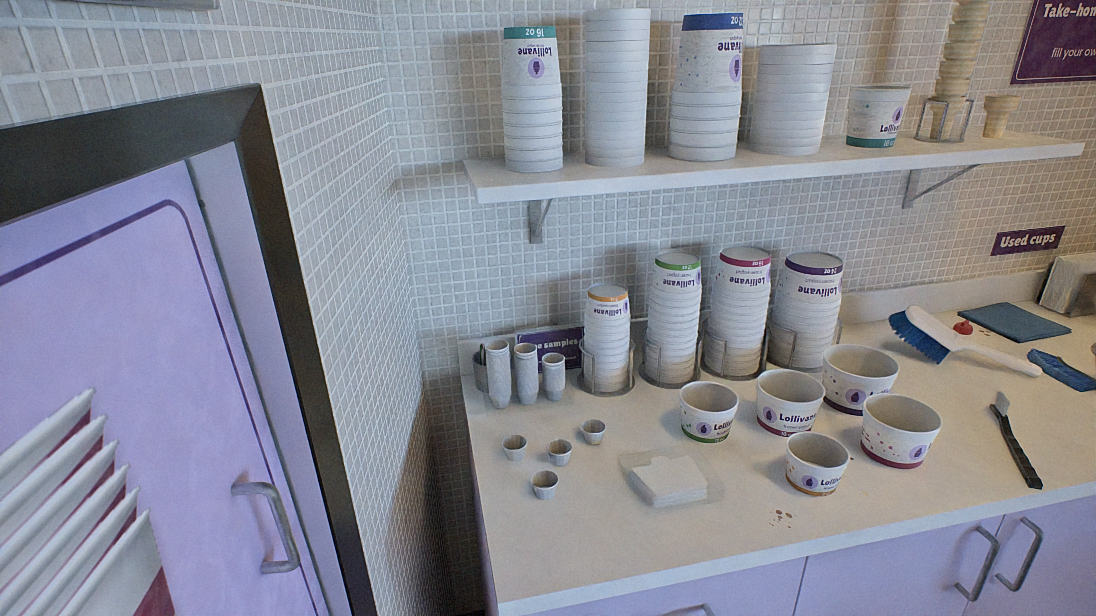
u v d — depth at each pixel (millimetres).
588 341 1123
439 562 1331
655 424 1052
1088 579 1062
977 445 973
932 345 1210
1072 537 990
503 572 770
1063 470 913
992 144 1048
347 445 715
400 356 1022
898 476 912
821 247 1294
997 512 870
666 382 1166
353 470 734
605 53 887
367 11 890
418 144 1027
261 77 518
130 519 380
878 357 1098
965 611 1017
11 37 263
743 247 1167
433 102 1004
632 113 924
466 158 1055
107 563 358
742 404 1100
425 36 959
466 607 1536
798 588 887
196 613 443
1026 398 1091
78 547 336
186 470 443
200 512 457
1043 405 1069
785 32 1079
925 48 1149
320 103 667
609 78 899
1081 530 987
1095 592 1088
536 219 1123
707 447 990
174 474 428
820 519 837
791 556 810
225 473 496
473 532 1432
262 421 567
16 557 297
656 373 1170
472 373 1222
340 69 746
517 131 912
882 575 919
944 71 1046
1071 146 1040
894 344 1290
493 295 1178
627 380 1176
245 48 490
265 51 528
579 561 783
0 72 257
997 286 1427
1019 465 919
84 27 308
